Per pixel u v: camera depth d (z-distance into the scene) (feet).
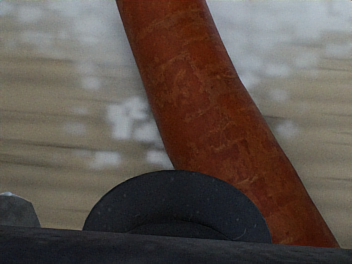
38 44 0.594
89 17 0.602
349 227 0.563
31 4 0.603
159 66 0.523
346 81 0.593
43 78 0.587
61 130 0.577
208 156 0.496
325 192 0.570
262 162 0.492
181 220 0.269
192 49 0.517
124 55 0.594
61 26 0.599
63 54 0.593
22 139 0.574
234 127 0.498
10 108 0.580
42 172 0.568
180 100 0.510
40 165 0.569
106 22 0.601
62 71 0.589
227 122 0.499
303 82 0.592
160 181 0.274
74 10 0.601
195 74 0.510
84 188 0.565
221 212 0.273
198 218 0.270
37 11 0.600
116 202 0.277
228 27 0.603
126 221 0.274
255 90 0.589
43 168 0.569
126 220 0.274
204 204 0.272
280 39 0.601
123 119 0.578
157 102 0.527
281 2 0.607
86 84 0.587
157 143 0.574
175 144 0.515
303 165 0.575
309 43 0.601
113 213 0.277
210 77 0.510
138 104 0.582
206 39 0.525
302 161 0.575
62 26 0.599
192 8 0.533
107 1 0.604
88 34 0.598
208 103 0.503
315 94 0.590
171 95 0.515
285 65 0.595
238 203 0.277
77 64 0.591
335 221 0.564
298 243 0.471
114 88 0.587
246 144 0.495
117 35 0.598
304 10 0.606
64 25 0.599
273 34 0.602
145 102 0.584
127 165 0.571
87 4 0.602
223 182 0.277
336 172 0.574
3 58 0.591
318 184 0.571
